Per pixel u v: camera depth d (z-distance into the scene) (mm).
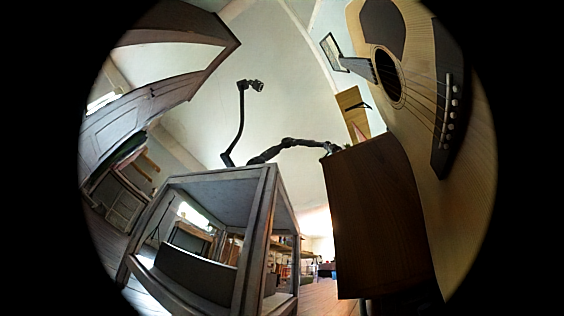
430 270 92
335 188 340
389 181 256
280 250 2359
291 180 3392
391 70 223
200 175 397
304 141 874
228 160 576
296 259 555
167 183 413
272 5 946
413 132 133
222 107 2098
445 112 50
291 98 1970
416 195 193
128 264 140
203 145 2735
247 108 2118
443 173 74
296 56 1498
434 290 115
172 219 1975
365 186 289
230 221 702
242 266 170
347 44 500
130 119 556
